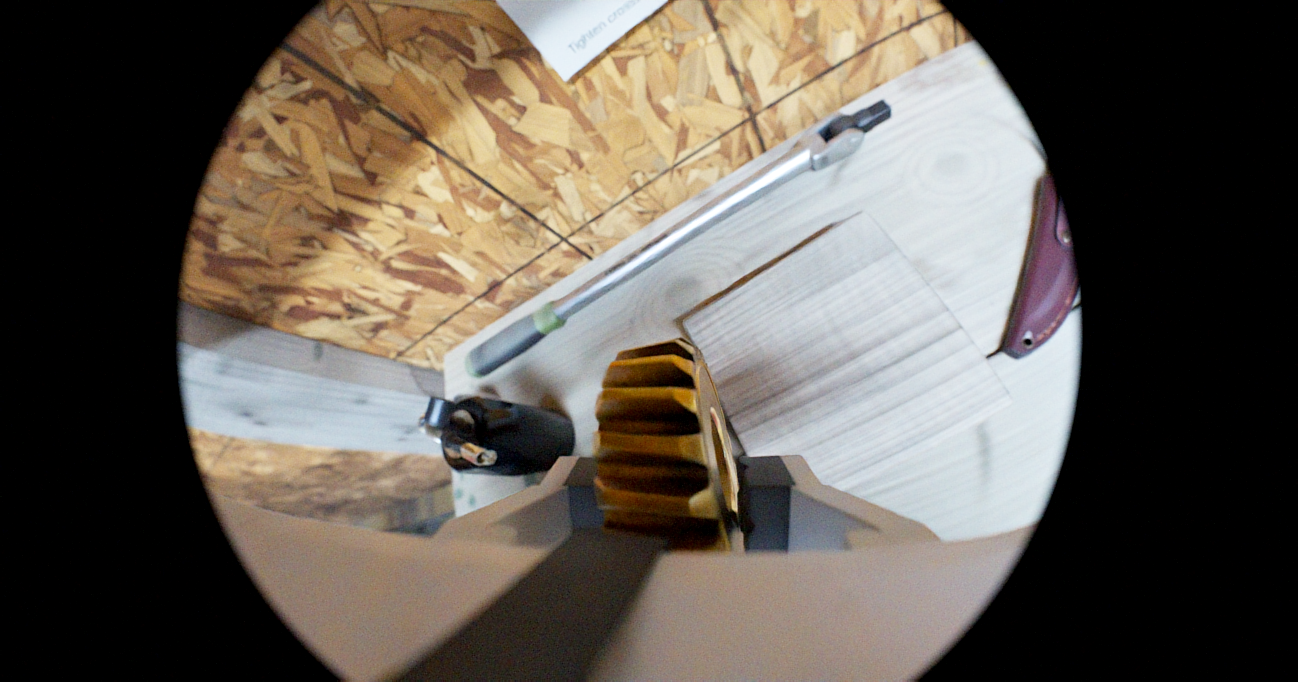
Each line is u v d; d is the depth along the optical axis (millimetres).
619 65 253
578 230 384
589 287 356
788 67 282
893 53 286
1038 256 196
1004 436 195
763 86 293
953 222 239
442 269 379
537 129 280
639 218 392
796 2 237
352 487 988
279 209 267
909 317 206
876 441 199
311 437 495
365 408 462
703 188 378
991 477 193
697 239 338
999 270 217
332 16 174
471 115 256
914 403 194
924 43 279
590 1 208
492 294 436
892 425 197
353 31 187
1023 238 213
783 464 83
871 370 209
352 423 490
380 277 364
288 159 237
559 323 374
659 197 374
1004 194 224
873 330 214
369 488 1037
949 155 249
